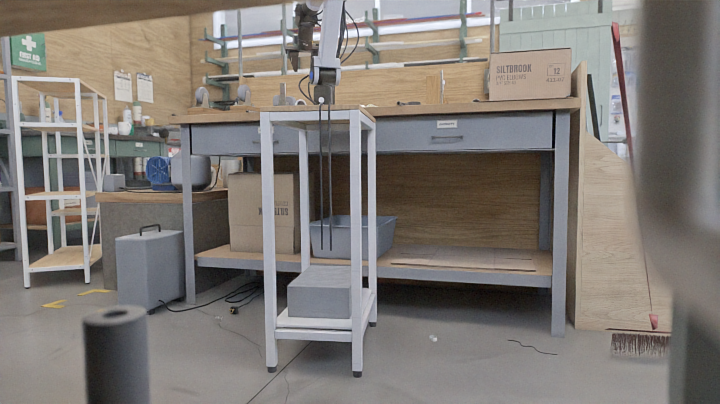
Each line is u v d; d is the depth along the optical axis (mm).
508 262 1914
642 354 1445
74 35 4067
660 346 1468
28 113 3677
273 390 1327
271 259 1408
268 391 1321
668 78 185
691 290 139
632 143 201
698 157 183
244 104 2079
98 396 504
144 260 1971
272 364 1433
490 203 2317
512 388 1325
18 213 3189
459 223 2367
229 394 1306
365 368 1463
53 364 1515
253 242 2219
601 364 1476
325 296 1476
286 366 1483
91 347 501
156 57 5046
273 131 1962
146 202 2307
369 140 1777
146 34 4898
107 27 4409
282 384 1363
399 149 1818
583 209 1749
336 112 1349
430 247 2270
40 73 3769
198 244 2321
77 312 2050
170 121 2058
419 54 4837
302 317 1495
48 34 3832
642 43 194
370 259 1810
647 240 183
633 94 200
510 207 2292
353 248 1371
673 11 182
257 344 1667
